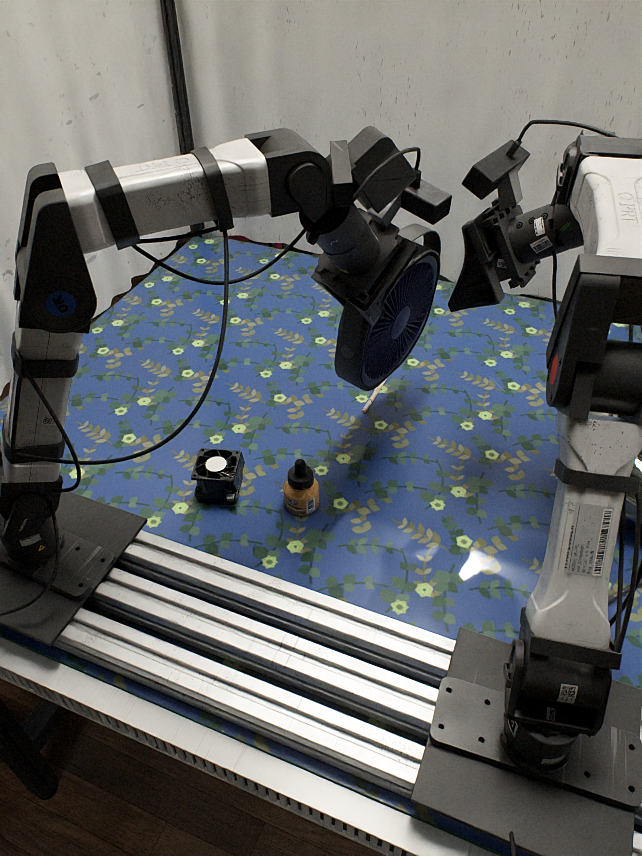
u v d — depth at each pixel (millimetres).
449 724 671
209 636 762
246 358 1215
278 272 1440
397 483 987
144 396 1138
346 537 915
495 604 836
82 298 607
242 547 903
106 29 1161
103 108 1203
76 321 619
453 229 1343
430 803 627
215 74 1331
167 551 853
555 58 1081
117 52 1195
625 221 563
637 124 1096
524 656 599
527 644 584
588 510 556
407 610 831
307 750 694
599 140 658
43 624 768
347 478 995
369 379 962
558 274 1318
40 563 811
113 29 1170
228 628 777
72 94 1119
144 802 1503
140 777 1542
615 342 551
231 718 721
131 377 1177
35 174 591
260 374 1180
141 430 1076
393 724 720
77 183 579
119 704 749
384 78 1212
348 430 1072
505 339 1253
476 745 656
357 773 681
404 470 1006
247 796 1510
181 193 604
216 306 1343
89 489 983
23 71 1014
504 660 731
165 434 1068
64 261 580
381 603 838
